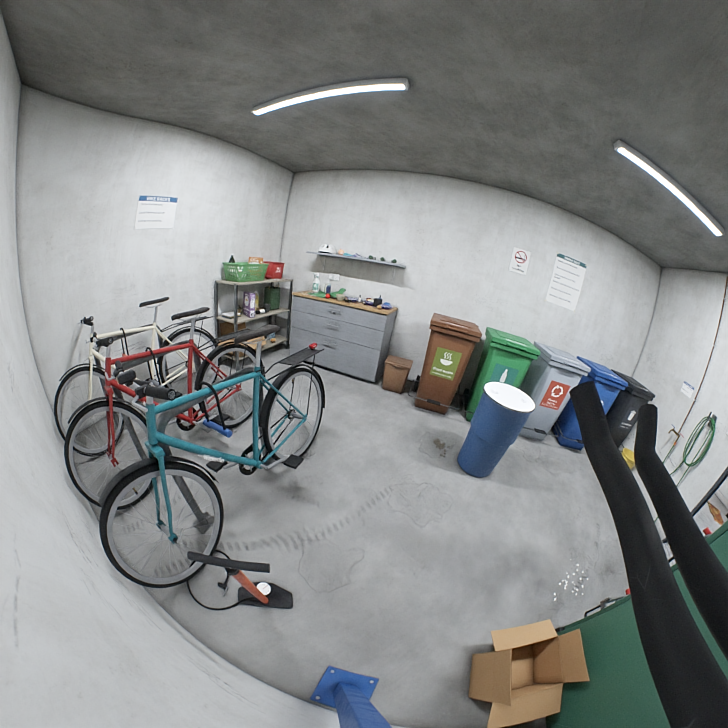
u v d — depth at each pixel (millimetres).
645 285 1681
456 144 1412
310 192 2640
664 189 456
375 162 2111
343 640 532
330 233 2766
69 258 568
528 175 1505
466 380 2875
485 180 1951
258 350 1094
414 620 663
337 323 2650
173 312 1789
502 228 2173
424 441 1991
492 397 1469
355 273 2854
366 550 1024
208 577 631
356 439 1876
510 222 2120
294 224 2856
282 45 348
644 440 113
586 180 1089
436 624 636
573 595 604
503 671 220
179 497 972
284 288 3225
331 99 983
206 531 863
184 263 1734
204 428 1552
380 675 356
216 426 902
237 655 298
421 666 402
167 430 1395
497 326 2551
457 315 2658
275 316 3424
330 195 2589
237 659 277
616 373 1944
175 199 1331
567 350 2349
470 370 2819
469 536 1153
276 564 839
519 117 783
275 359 2944
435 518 1273
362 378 2867
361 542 1066
